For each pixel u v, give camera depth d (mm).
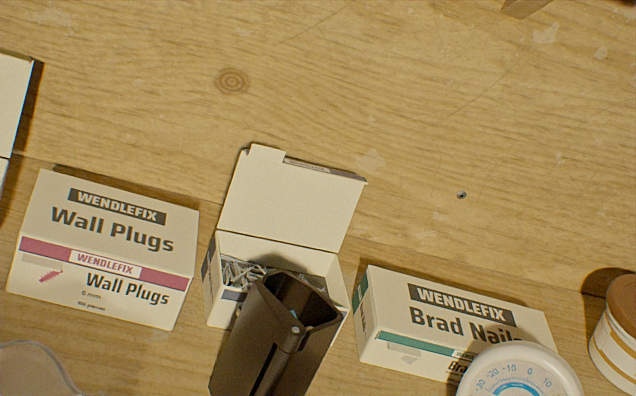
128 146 686
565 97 702
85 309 582
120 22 634
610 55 686
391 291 657
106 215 589
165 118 677
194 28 641
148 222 598
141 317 587
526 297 774
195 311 619
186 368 576
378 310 634
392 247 762
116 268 565
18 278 566
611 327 715
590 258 790
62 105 663
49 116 667
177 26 639
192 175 705
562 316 771
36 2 620
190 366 578
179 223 609
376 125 698
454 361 641
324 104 684
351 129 698
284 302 561
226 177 709
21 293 572
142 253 572
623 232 778
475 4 653
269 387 524
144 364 566
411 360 639
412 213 745
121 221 589
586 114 712
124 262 563
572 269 795
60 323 568
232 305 604
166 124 680
